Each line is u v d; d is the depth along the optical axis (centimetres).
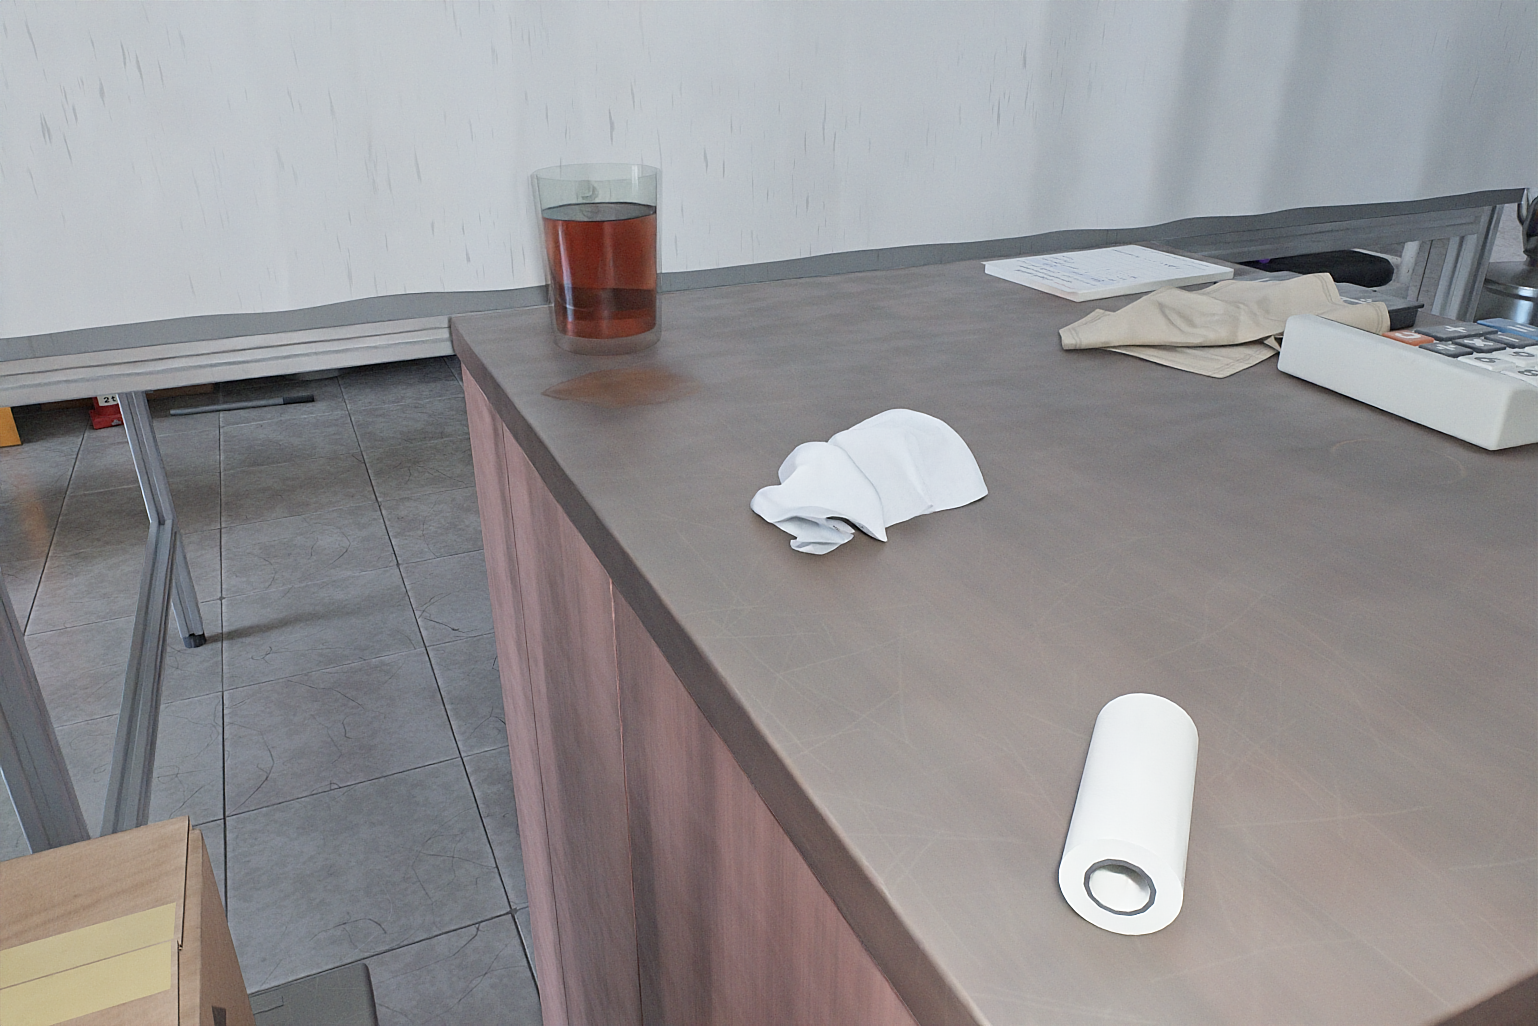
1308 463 47.6
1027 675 32.8
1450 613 36.0
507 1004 108.1
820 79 78.3
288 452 241.0
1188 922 24.0
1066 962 23.0
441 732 148.4
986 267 80.7
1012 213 89.0
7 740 75.6
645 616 39.4
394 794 136.8
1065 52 85.7
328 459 237.3
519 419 54.7
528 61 69.6
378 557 195.3
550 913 78.8
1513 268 164.5
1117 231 95.5
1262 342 64.0
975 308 71.7
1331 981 22.5
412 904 120.2
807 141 79.6
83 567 192.2
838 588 37.7
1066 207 91.9
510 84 69.5
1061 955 23.2
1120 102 89.0
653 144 75.1
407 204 71.2
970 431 51.3
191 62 62.9
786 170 79.6
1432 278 200.4
